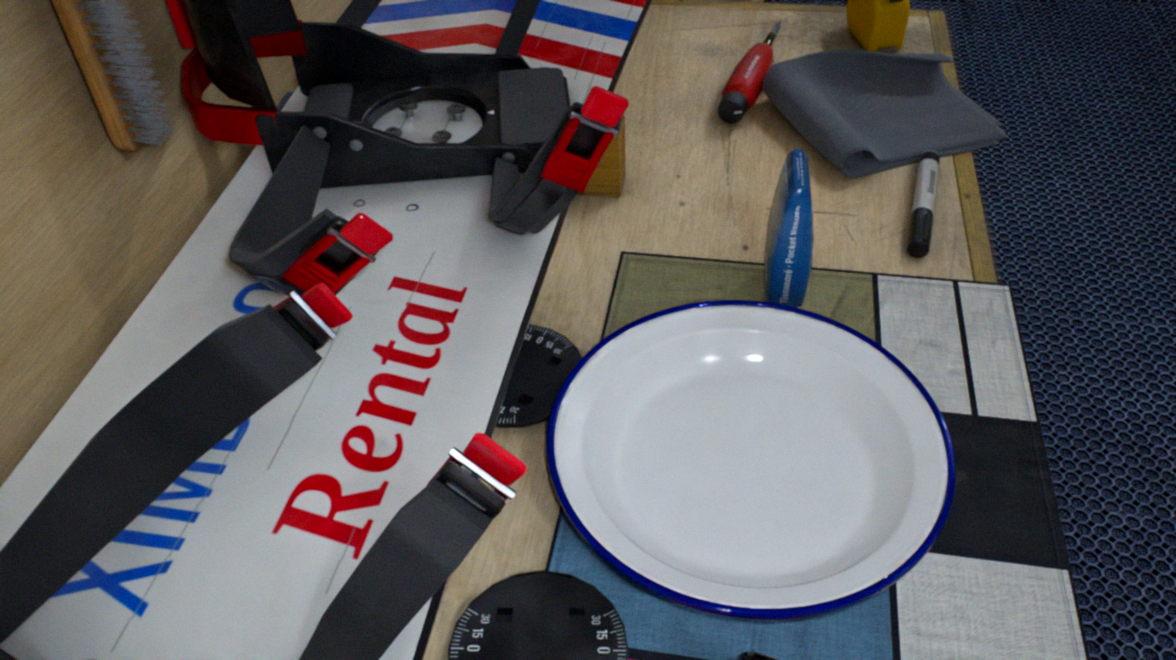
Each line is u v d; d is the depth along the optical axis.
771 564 0.538
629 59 0.983
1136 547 1.554
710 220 0.783
